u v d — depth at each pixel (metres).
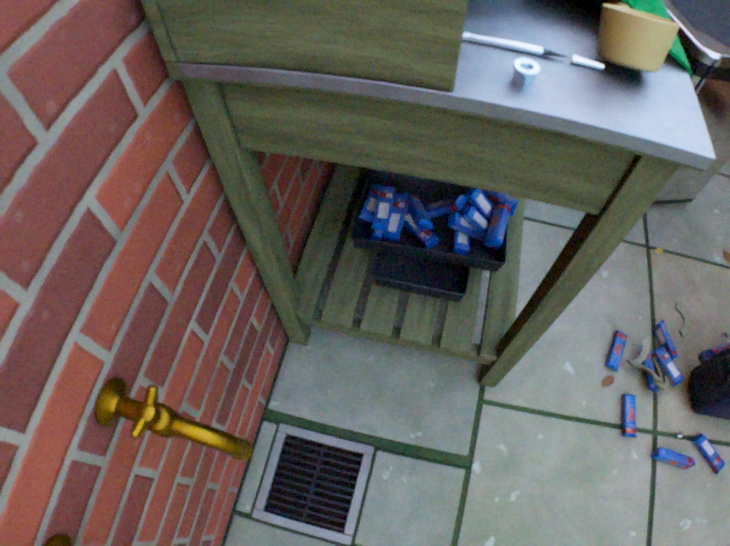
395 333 1.008
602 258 0.562
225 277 0.740
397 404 1.110
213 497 0.858
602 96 0.393
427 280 1.044
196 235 0.615
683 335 1.168
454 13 0.320
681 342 1.164
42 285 0.350
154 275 0.530
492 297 1.024
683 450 1.018
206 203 0.623
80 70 0.335
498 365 0.980
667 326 1.189
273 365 1.119
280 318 1.049
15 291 0.321
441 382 1.135
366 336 1.036
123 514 0.531
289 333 1.128
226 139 0.541
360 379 1.143
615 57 0.384
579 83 0.401
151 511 0.608
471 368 1.151
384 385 1.134
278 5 0.347
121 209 0.441
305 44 0.379
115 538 0.515
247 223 0.708
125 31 0.373
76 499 0.431
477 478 1.018
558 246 1.323
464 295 0.974
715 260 1.294
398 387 1.131
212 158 0.581
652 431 1.054
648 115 0.382
